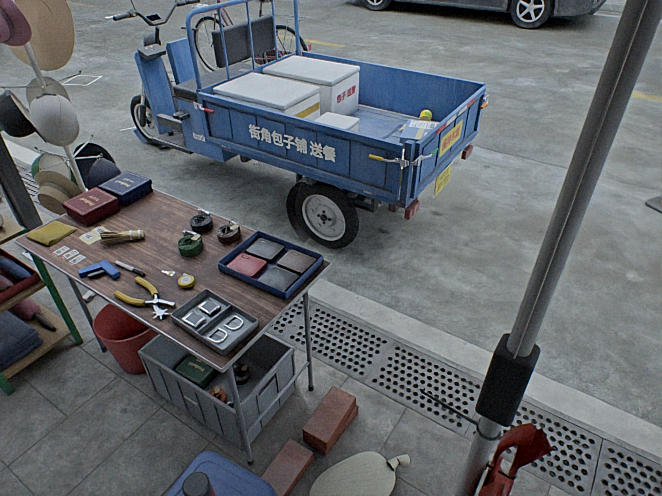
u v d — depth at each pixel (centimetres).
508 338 85.6
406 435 190.2
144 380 213.2
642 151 392.0
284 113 254.9
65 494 172.9
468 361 219.6
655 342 227.4
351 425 194.1
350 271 272.6
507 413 86.4
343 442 188.1
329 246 287.5
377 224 310.6
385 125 301.3
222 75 323.9
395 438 189.2
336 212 272.2
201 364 211.0
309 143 241.9
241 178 362.7
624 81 56.9
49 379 214.2
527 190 343.3
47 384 212.0
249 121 258.5
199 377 205.3
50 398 206.1
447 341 229.5
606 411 197.6
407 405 201.4
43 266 200.9
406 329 236.1
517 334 80.2
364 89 322.8
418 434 190.5
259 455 184.2
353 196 295.0
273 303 150.2
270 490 129.7
